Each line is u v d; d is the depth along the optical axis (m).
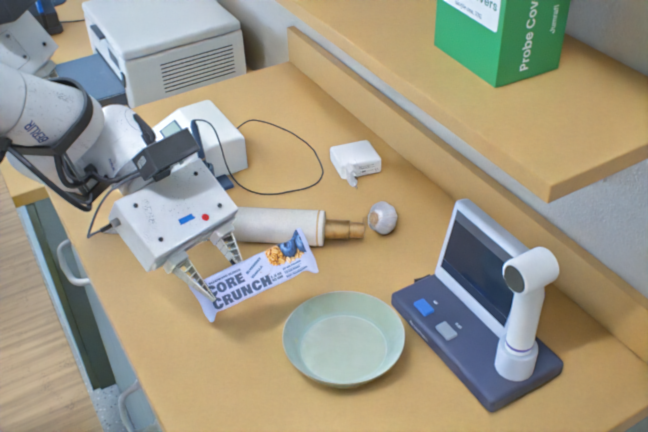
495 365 0.927
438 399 0.927
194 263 1.135
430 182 1.274
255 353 0.994
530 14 0.769
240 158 1.292
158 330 1.031
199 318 1.046
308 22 0.988
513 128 0.746
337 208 1.227
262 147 1.372
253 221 1.130
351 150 1.304
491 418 0.903
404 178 1.285
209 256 1.146
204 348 1.003
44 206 1.564
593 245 1.004
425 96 0.802
